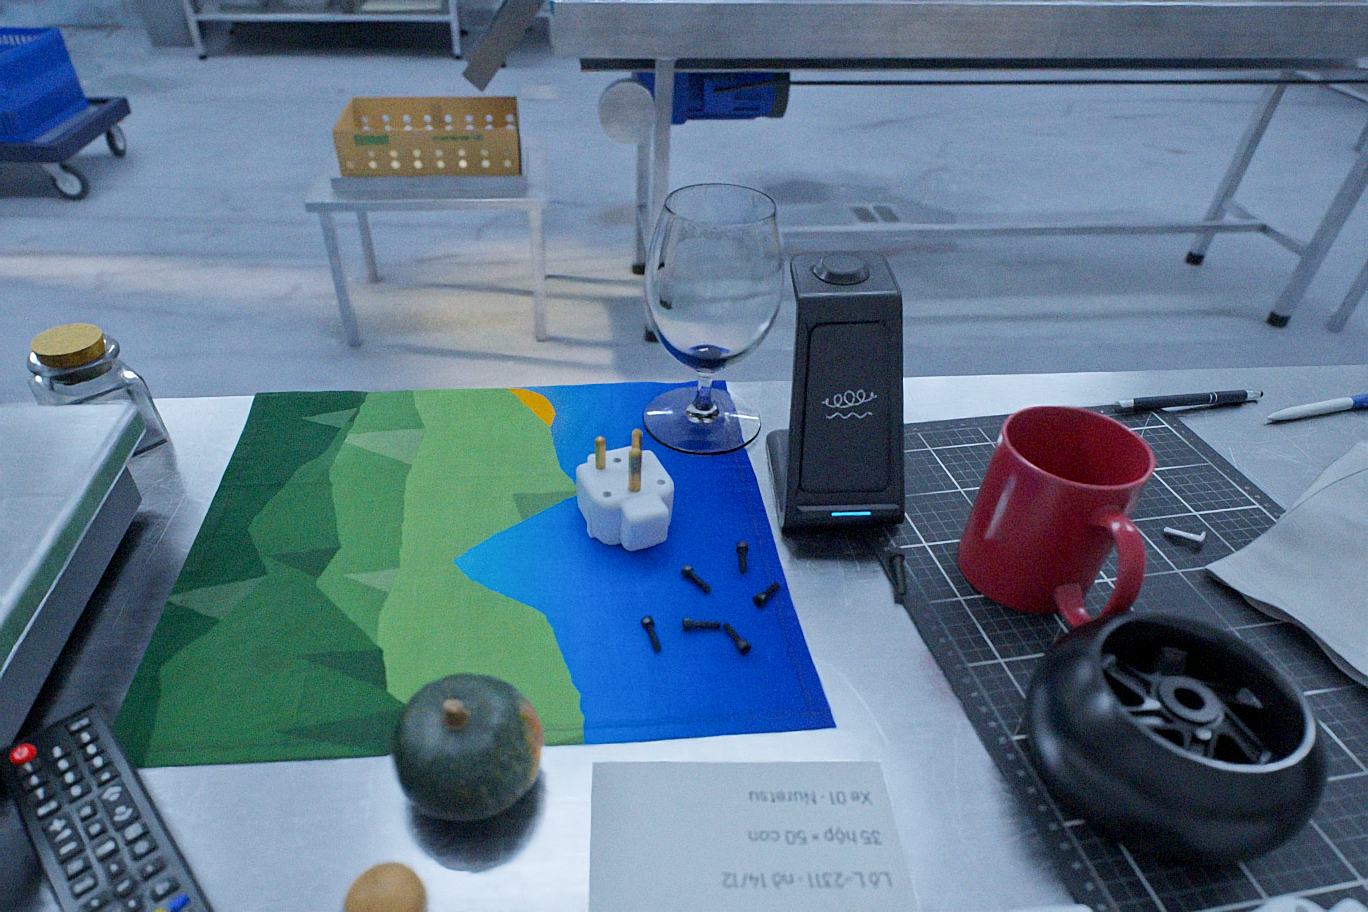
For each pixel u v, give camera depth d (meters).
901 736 0.450
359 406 0.671
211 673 0.472
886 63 2.143
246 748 0.437
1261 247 3.092
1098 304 2.730
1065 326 2.616
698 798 0.419
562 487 0.600
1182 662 0.423
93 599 0.514
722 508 0.587
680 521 0.575
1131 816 0.376
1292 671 0.484
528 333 2.524
